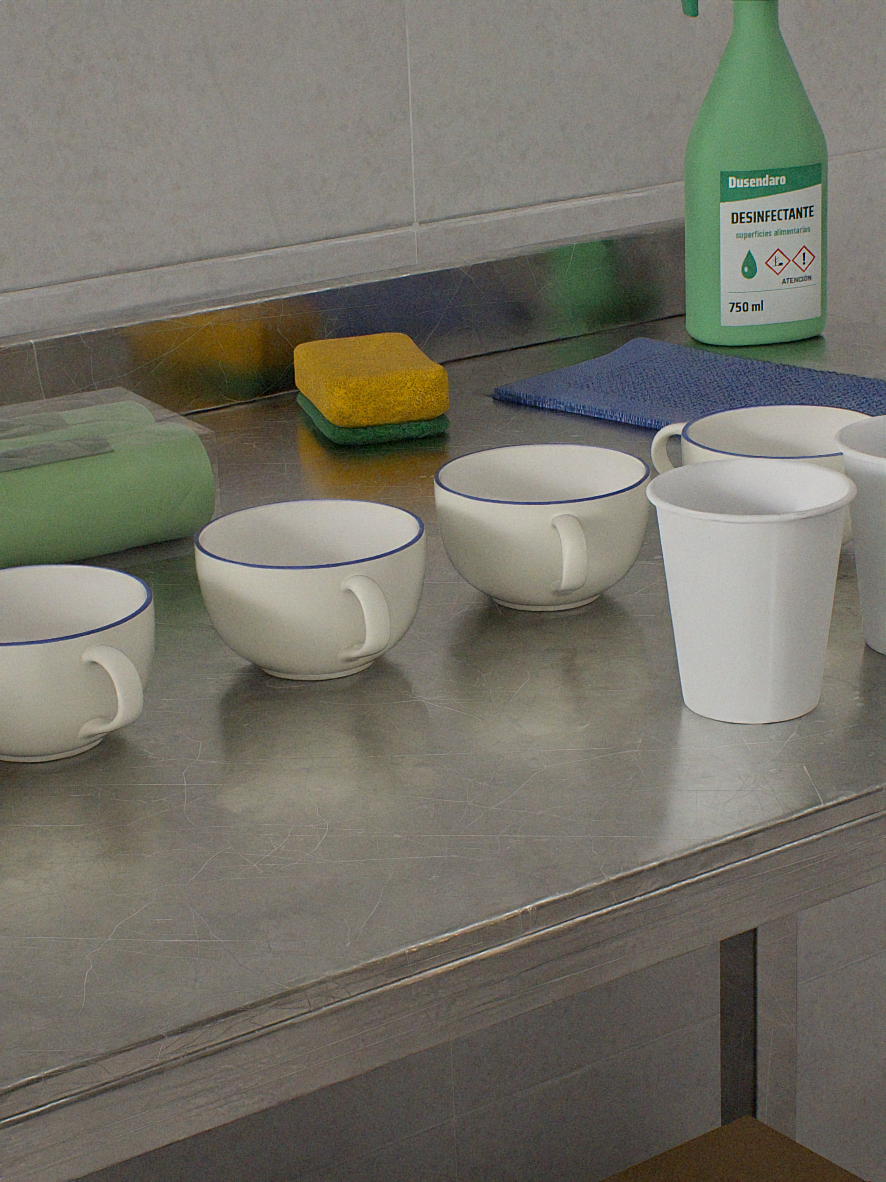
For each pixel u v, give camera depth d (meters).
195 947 0.820
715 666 0.976
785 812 0.902
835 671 1.032
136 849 0.894
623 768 0.946
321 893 0.854
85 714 0.954
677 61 1.685
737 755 0.953
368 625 0.993
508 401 1.466
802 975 1.969
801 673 0.978
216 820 0.915
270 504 1.091
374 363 1.409
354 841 0.893
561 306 1.599
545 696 1.019
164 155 1.487
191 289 1.519
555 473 1.167
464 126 1.601
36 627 1.027
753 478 1.015
